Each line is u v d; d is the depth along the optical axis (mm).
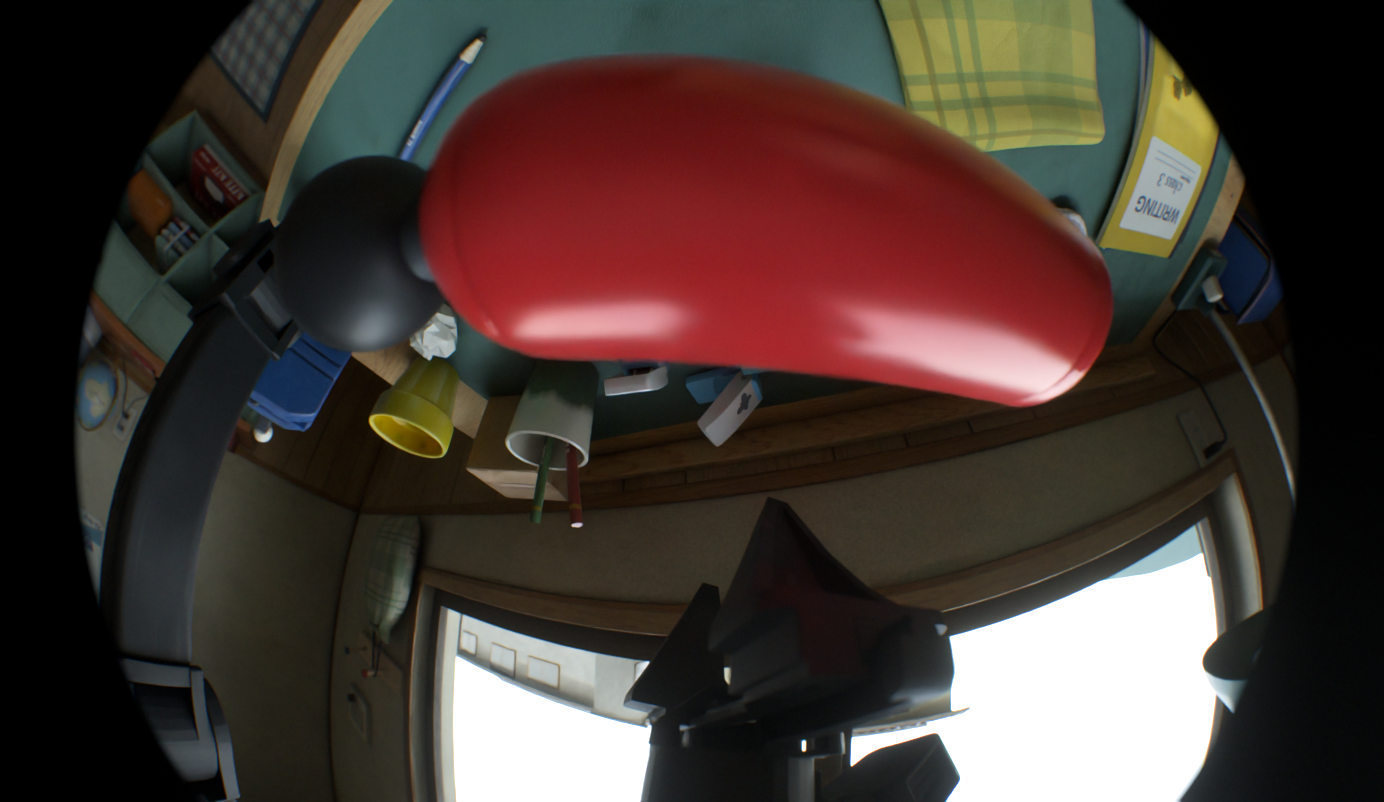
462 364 313
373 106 75
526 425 254
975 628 262
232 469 424
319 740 370
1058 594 218
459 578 522
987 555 255
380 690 461
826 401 379
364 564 754
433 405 269
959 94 77
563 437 261
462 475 685
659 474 475
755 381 309
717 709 92
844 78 96
